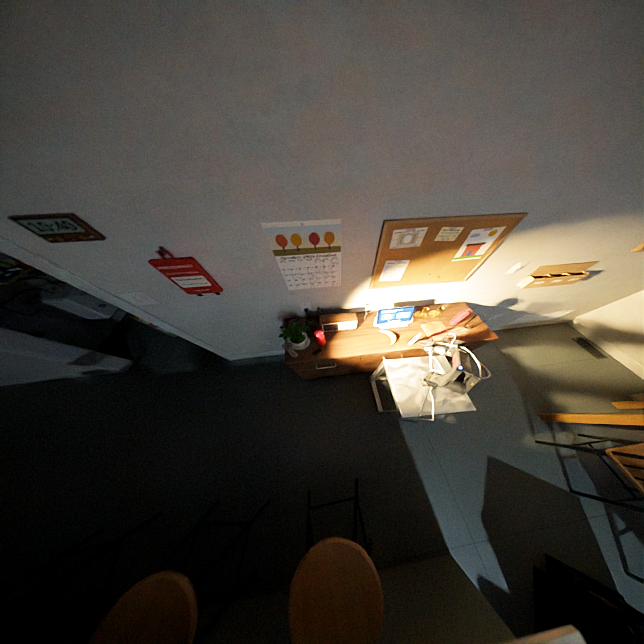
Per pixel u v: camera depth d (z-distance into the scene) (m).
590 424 1.515
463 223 0.768
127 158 0.470
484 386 1.729
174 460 1.361
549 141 0.555
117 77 0.365
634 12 0.374
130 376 1.801
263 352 1.872
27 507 1.199
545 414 1.501
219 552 1.074
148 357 1.942
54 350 1.372
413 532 1.124
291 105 0.426
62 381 1.768
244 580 1.009
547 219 0.818
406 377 1.055
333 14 0.336
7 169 0.460
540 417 1.542
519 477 1.294
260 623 0.842
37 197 0.517
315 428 1.499
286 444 1.426
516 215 0.761
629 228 0.937
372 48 0.372
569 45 0.401
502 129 0.515
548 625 0.878
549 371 1.829
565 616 0.848
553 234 0.906
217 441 1.440
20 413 1.578
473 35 0.374
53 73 0.352
